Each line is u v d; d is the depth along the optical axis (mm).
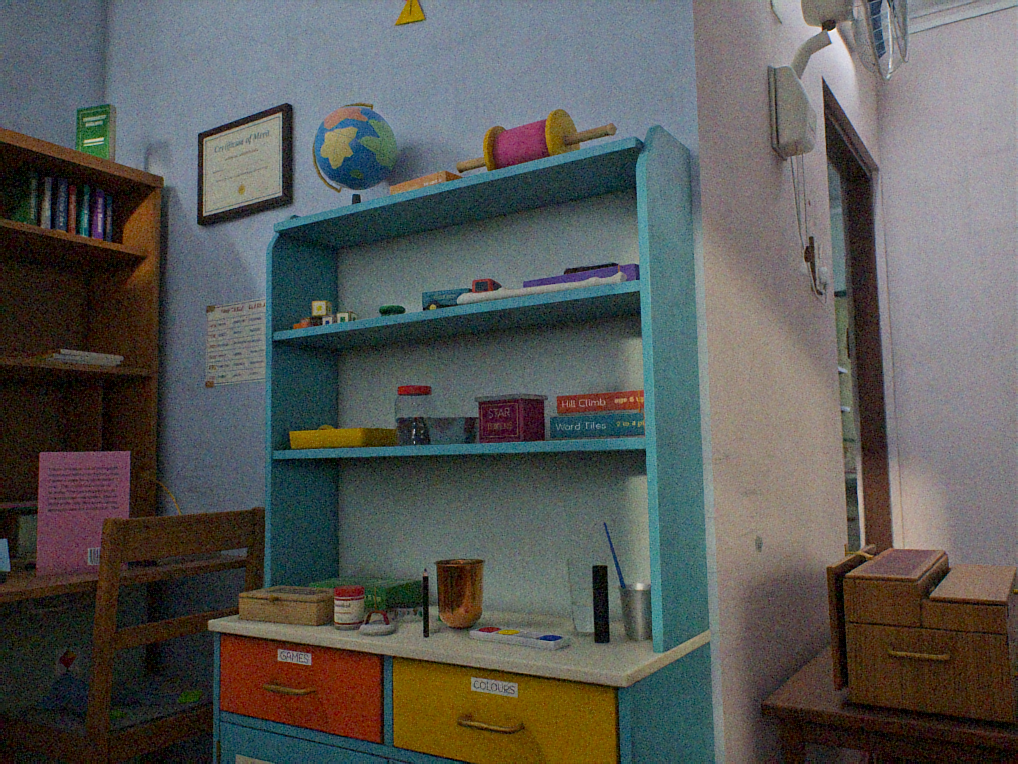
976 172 3202
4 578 1628
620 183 1542
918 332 3275
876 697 1496
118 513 1793
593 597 1368
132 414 2309
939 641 1448
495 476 1697
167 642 2246
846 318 8231
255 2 2220
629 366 1555
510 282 1708
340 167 1764
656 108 1579
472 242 1766
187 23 2373
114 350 2373
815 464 2118
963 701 1423
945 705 1437
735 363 1626
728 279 1624
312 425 1870
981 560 3112
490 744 1282
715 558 1464
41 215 2179
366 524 1873
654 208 1363
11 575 1745
